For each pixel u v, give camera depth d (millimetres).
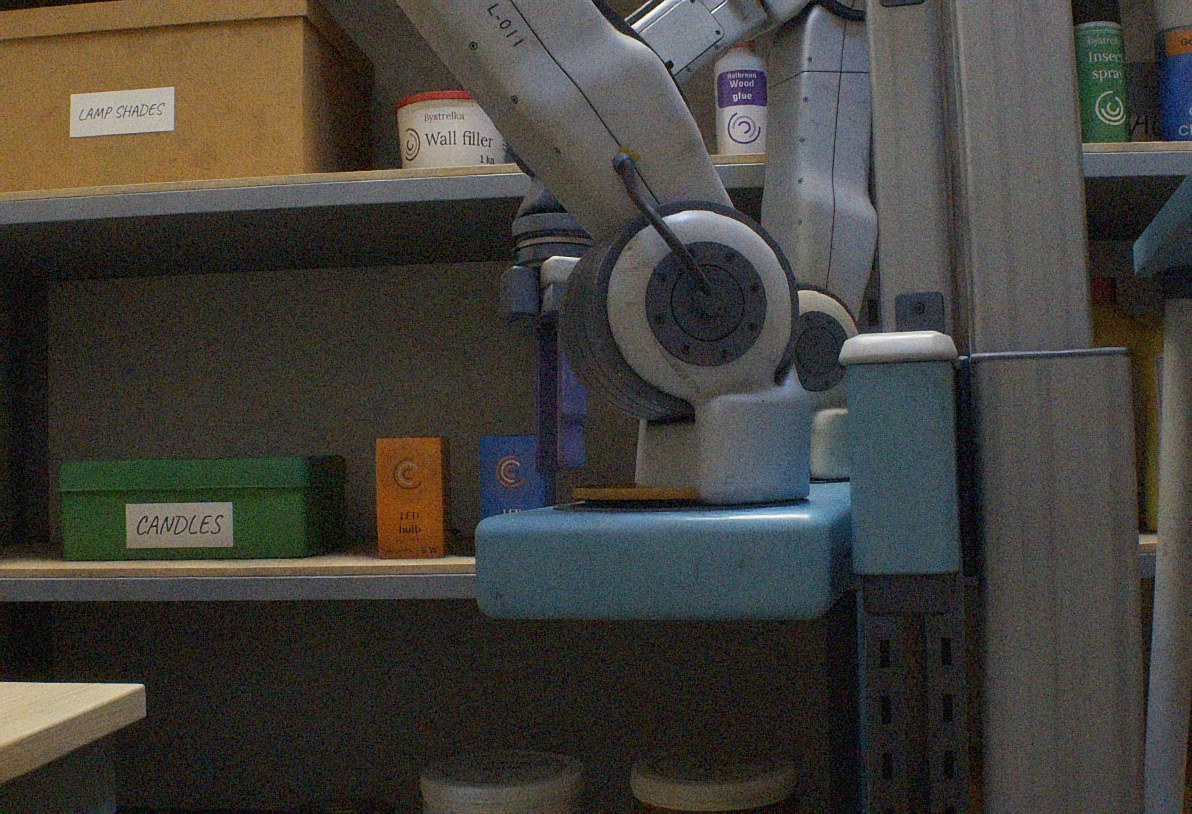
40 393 1626
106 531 1295
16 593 1208
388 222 1304
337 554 1328
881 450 599
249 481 1291
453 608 1581
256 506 1292
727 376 650
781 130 1073
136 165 1278
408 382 1600
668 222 651
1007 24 726
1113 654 640
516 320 962
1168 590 989
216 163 1273
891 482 597
